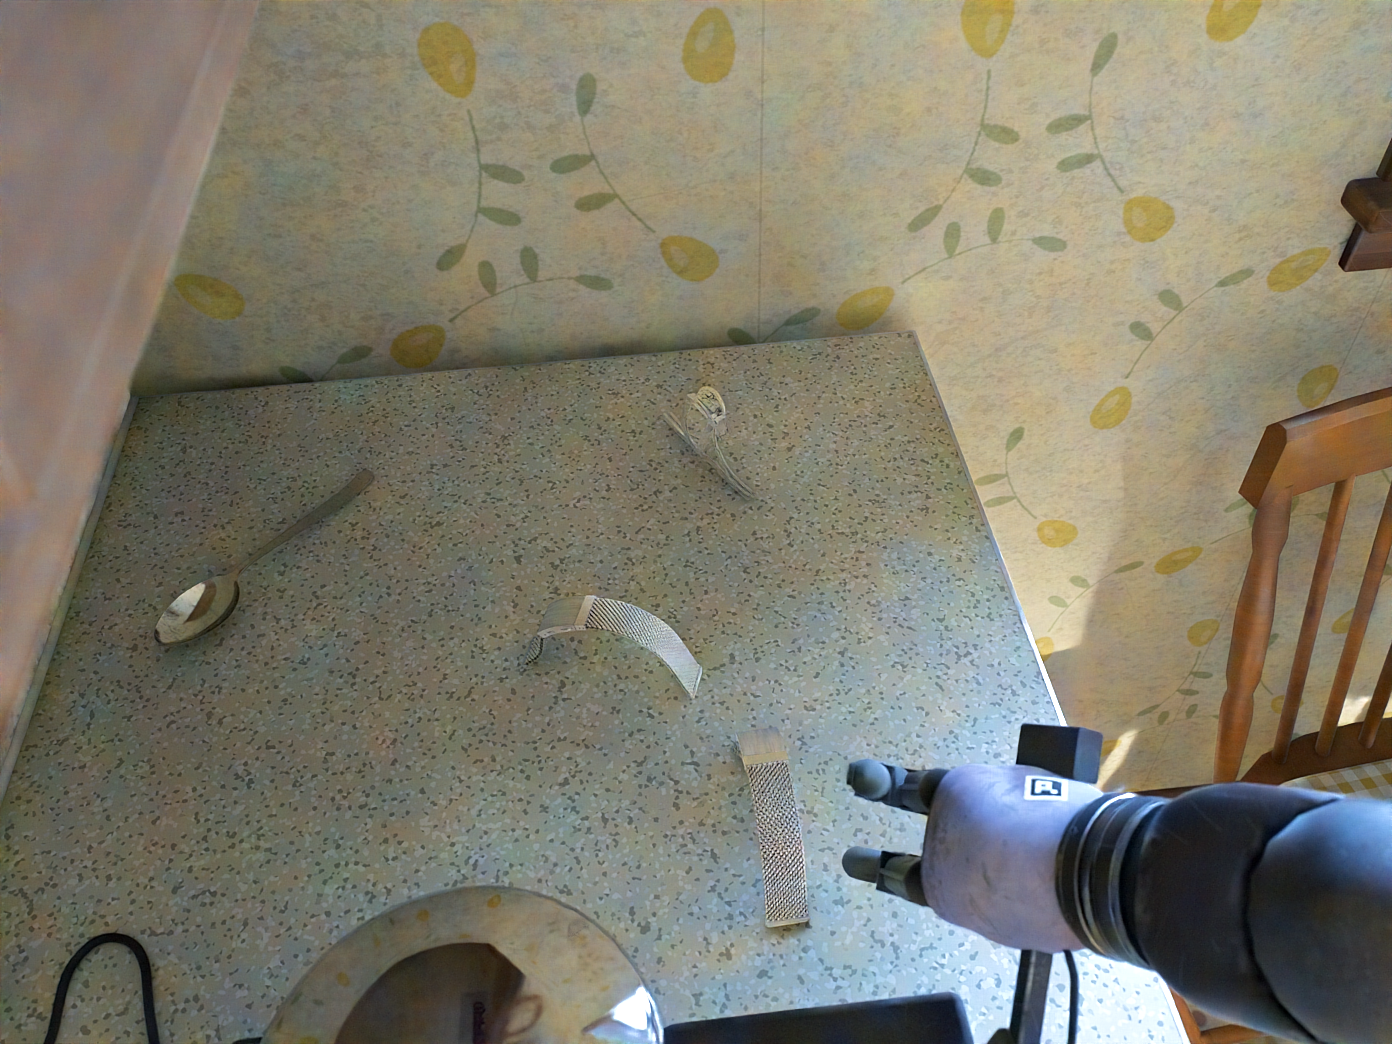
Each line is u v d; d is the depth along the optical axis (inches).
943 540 31.36
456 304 36.12
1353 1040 13.29
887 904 24.46
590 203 34.12
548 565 31.10
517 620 29.86
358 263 34.74
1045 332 39.42
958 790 18.16
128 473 33.91
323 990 19.71
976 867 17.39
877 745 27.08
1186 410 42.76
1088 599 50.28
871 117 33.13
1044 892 17.03
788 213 35.06
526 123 32.17
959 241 36.43
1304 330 40.61
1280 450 36.76
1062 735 18.52
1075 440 43.26
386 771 26.94
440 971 19.56
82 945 24.34
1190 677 55.45
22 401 5.92
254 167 32.27
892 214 35.47
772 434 34.38
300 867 25.37
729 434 32.77
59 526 7.04
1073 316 39.06
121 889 25.15
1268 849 14.57
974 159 34.44
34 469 5.97
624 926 24.28
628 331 37.54
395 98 31.29
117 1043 22.97
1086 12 31.64
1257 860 15.09
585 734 27.48
